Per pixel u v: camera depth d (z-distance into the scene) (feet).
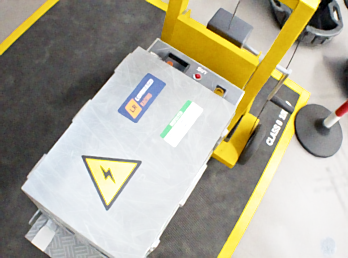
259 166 5.333
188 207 4.901
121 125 2.416
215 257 4.665
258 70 3.183
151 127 2.446
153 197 2.249
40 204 2.164
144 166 2.324
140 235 2.136
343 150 5.731
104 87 2.513
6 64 5.341
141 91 2.546
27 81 5.281
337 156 5.660
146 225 2.168
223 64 3.262
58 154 2.258
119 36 5.897
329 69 6.433
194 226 4.803
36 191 2.134
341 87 6.305
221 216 4.921
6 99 5.099
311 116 5.748
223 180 5.148
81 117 2.391
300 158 5.522
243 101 3.660
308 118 5.728
